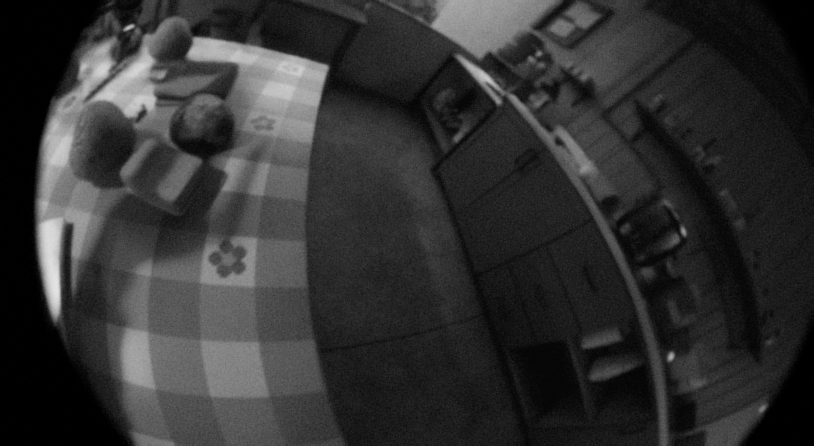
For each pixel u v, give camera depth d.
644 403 0.504
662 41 0.829
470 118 2.112
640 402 0.532
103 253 0.061
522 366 1.080
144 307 0.084
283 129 0.308
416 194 1.590
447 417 0.777
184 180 0.149
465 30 2.677
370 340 0.854
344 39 1.464
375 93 2.105
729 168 0.596
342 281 0.944
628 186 1.167
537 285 1.025
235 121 0.254
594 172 1.000
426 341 0.999
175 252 0.135
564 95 1.566
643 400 0.531
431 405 0.788
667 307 0.632
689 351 0.492
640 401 0.540
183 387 0.072
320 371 0.171
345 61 1.703
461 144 1.650
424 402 0.784
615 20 1.099
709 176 0.722
